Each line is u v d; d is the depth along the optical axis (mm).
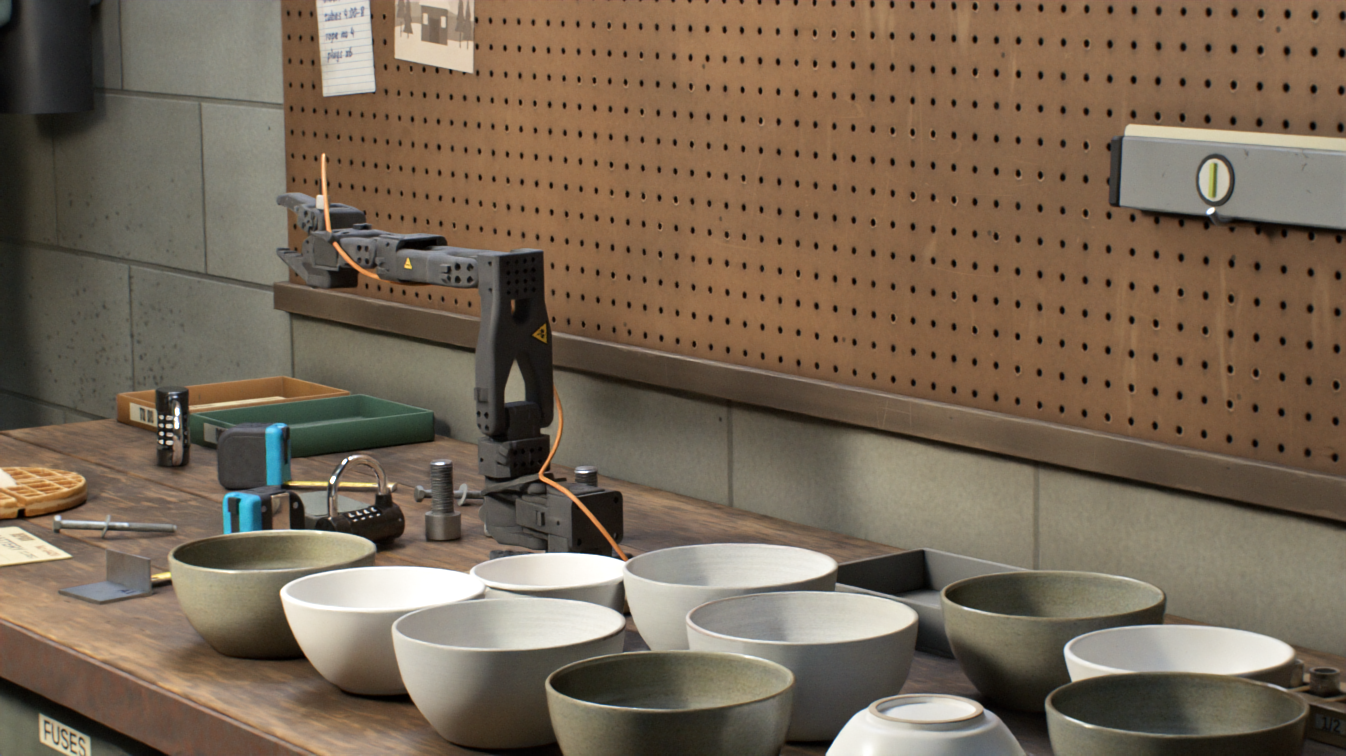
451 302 3149
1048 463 2460
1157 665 2011
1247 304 2245
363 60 3246
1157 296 2319
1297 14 2179
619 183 2883
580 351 2945
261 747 2051
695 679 1947
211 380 3638
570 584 2288
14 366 4102
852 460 2664
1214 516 2315
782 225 2687
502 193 3051
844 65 2596
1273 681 1903
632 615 2189
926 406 2535
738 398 2746
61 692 2309
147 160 3721
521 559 2285
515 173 3028
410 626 2053
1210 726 1873
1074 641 1977
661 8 2803
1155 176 2271
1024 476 2485
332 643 2104
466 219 3110
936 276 2525
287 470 2919
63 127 3907
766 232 2706
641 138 2848
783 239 2687
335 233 2589
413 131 3178
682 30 2780
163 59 3661
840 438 2675
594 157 2913
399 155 3205
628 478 2946
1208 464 2278
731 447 2806
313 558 2352
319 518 2704
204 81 3581
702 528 2705
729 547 2268
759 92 2695
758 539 2655
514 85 3014
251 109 3494
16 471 2927
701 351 2802
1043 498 2469
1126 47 2321
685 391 2856
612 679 1939
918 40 2516
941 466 2568
